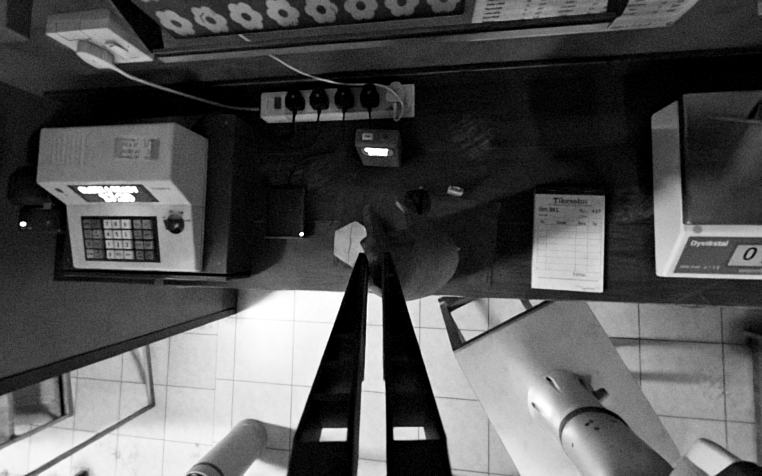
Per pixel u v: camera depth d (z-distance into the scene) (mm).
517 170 643
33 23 528
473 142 659
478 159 655
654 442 681
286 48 339
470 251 644
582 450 514
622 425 527
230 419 1598
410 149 676
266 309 1605
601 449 484
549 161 635
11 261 742
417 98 681
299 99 654
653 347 1350
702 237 520
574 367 712
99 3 481
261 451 1512
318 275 689
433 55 596
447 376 1462
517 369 729
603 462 466
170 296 1210
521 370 727
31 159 778
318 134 679
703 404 1312
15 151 747
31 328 781
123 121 667
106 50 540
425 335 1487
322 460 88
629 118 619
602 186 619
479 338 755
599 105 628
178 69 659
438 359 1472
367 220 161
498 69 613
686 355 1331
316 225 696
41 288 801
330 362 115
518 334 733
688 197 499
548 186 633
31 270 780
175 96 748
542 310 728
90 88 747
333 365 114
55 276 784
